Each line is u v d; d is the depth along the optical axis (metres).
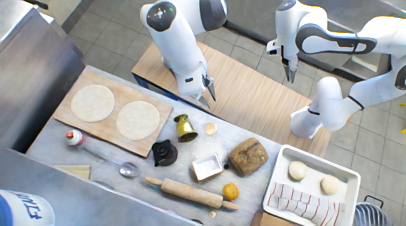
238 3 1.935
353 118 2.283
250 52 2.296
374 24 0.715
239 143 1.091
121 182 0.966
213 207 0.998
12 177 0.457
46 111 0.992
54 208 0.454
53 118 0.991
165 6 0.455
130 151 1.005
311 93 2.282
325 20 0.744
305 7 0.746
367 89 0.903
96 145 0.989
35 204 0.410
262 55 2.309
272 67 2.290
